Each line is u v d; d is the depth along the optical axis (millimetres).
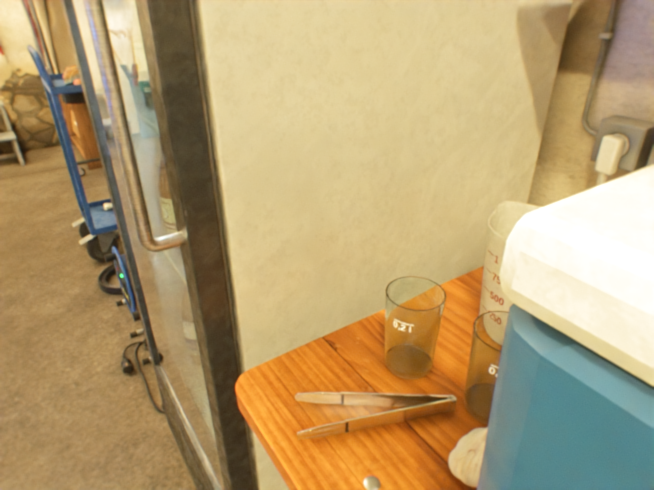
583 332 161
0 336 1797
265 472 770
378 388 537
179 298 709
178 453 1343
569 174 829
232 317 613
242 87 480
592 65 746
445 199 737
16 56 3524
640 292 142
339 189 608
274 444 473
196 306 583
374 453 463
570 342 174
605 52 725
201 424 875
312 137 552
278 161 540
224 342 611
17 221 2673
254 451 738
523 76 719
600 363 166
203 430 875
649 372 146
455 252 812
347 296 703
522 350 189
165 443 1372
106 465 1311
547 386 181
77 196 2338
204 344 606
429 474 442
